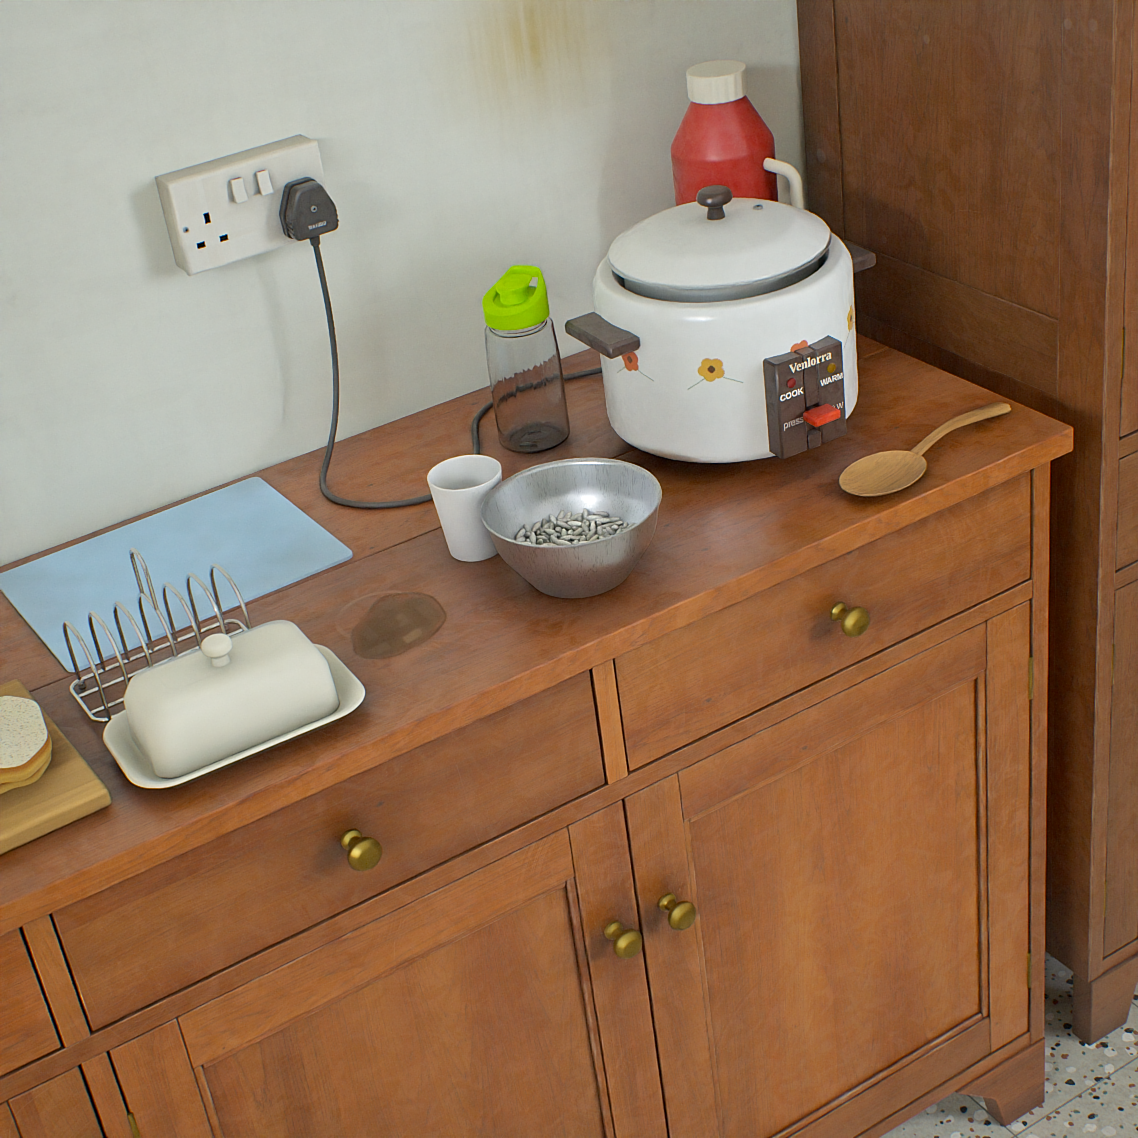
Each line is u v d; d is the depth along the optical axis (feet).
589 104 6.116
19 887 4.240
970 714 5.899
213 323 5.706
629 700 5.053
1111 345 5.682
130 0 5.199
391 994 5.039
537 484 5.222
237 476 5.952
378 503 5.599
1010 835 6.216
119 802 4.476
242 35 5.407
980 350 6.183
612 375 5.538
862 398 5.845
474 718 4.714
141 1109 4.699
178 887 4.497
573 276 6.343
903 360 6.045
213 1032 4.728
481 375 6.299
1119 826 6.716
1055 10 5.353
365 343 6.014
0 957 4.306
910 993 6.304
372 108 5.712
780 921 5.793
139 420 5.699
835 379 5.349
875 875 5.957
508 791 4.946
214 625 5.077
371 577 5.258
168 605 4.978
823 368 5.312
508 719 4.849
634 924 5.405
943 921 6.246
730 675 5.222
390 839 4.793
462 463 5.295
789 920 5.815
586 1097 5.626
